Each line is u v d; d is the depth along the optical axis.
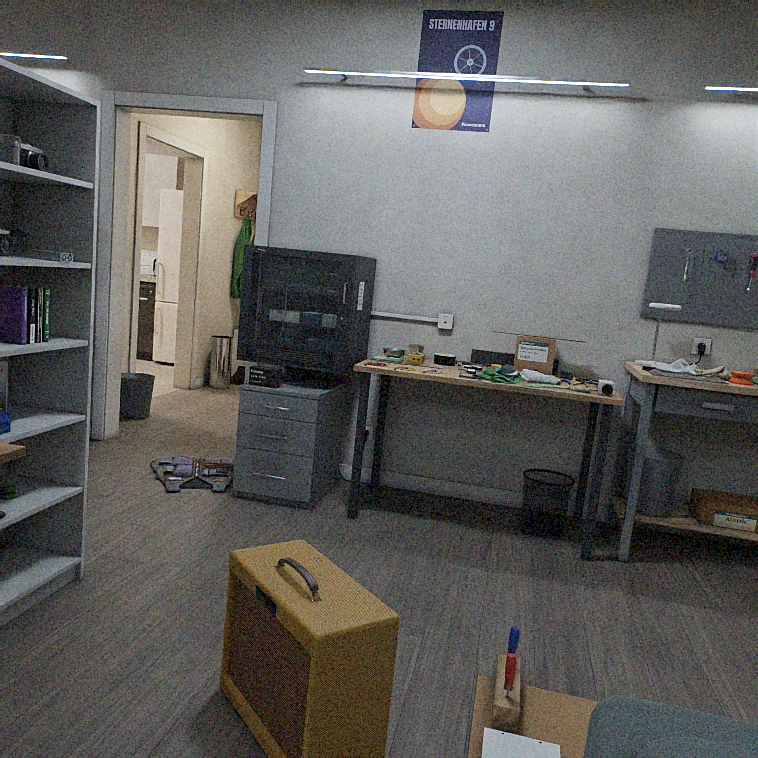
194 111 3.975
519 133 3.621
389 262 3.852
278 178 3.922
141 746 1.743
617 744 0.732
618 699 0.803
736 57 3.371
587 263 3.634
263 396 3.460
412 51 3.680
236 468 3.543
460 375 3.253
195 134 5.750
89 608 2.363
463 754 1.830
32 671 1.998
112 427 4.447
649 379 3.079
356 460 3.396
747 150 3.412
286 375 3.829
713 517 3.350
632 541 3.537
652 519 3.359
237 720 1.871
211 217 6.219
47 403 2.489
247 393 3.476
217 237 6.387
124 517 3.173
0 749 1.692
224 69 3.906
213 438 4.675
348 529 3.297
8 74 1.990
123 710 1.868
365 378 3.331
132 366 5.233
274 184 3.932
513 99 3.605
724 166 3.442
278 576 1.811
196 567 2.743
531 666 2.281
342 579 1.831
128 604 2.413
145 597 2.472
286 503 3.545
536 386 3.185
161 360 7.380
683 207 3.504
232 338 6.402
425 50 3.664
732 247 3.466
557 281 3.677
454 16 3.612
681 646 2.521
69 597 2.423
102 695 1.921
